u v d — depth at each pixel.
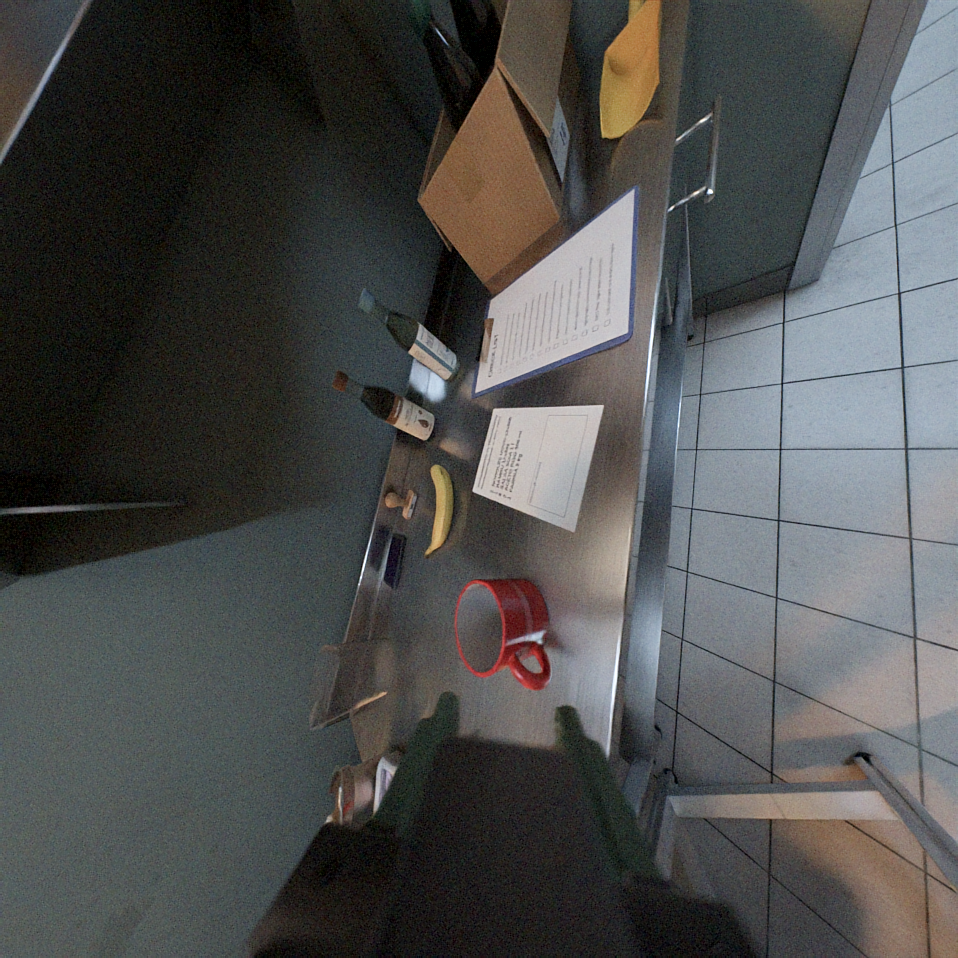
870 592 0.579
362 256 0.594
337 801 0.405
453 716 0.113
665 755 0.761
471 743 0.051
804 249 0.696
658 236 0.297
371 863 0.050
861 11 0.408
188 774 0.428
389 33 0.549
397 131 0.642
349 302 0.578
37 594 0.324
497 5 0.448
